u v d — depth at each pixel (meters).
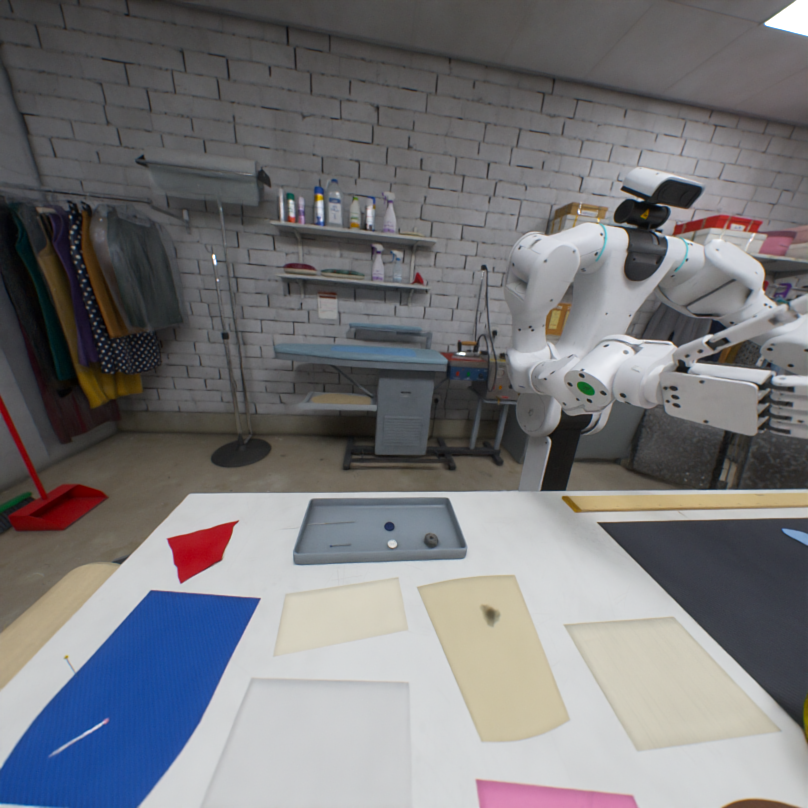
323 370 2.352
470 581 0.374
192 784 0.206
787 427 0.274
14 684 0.248
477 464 2.272
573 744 0.239
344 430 2.551
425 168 1.916
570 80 1.817
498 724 0.247
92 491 1.596
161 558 0.373
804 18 1.350
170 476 1.841
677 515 0.537
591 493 0.583
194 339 2.153
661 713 0.262
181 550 0.383
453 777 0.218
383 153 1.862
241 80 1.666
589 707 0.263
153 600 0.322
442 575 0.380
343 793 0.207
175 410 2.337
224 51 1.614
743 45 1.508
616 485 2.136
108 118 1.666
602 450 2.344
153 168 1.543
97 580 0.382
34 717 0.231
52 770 0.206
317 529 0.435
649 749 0.239
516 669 0.286
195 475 1.870
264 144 1.782
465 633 0.314
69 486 1.550
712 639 0.328
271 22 1.587
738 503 0.578
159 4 1.524
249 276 2.038
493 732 0.242
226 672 0.267
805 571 0.432
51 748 0.216
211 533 0.412
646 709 0.264
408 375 1.925
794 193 2.234
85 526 1.421
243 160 1.564
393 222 1.879
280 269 2.045
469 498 0.538
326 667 0.276
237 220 1.910
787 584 0.407
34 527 1.367
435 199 1.986
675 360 0.319
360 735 0.235
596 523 0.499
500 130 1.883
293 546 0.406
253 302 2.104
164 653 0.276
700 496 0.591
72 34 1.530
